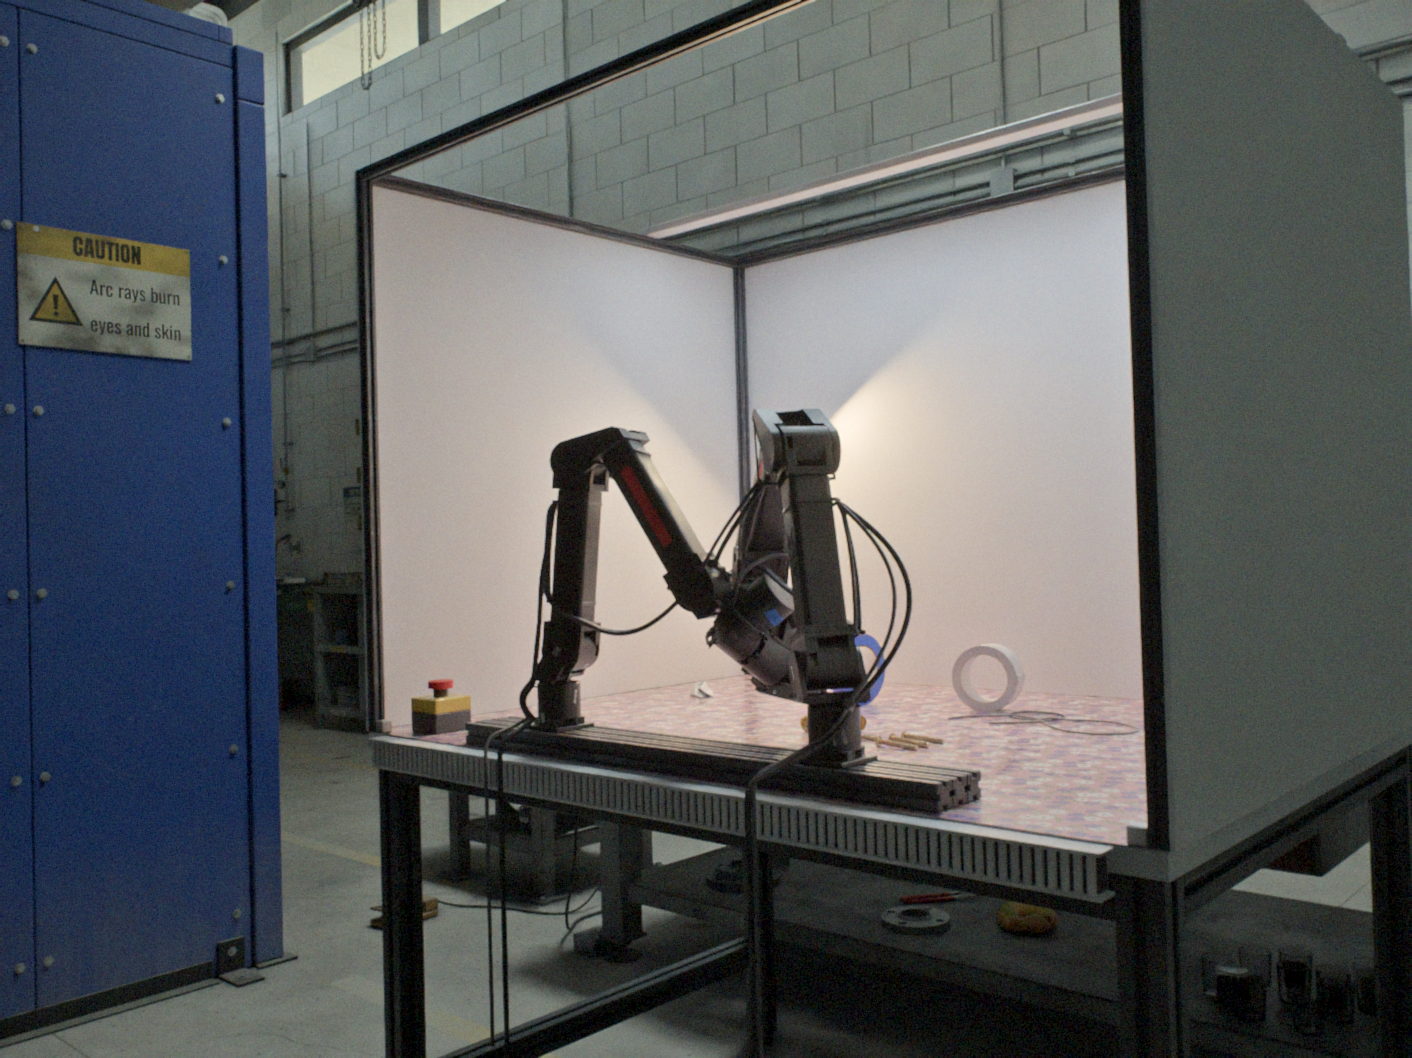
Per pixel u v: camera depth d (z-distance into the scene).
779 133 5.812
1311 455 1.382
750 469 2.615
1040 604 2.159
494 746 1.726
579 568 1.659
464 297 2.094
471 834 3.870
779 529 1.616
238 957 3.073
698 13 6.164
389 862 1.915
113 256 2.906
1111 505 2.069
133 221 2.948
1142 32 1.071
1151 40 1.074
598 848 4.252
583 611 1.668
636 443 1.653
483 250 2.127
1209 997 2.213
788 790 1.364
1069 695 2.118
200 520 3.047
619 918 3.072
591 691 2.281
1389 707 1.598
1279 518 1.291
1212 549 1.143
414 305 2.017
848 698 1.347
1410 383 1.743
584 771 1.538
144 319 2.956
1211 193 1.172
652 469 1.646
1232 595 1.178
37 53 2.798
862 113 5.487
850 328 2.436
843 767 1.326
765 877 2.559
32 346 2.770
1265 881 3.624
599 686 2.296
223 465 3.096
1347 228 1.524
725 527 1.505
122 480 2.909
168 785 2.966
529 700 2.170
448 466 2.057
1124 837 1.113
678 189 6.266
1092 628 2.093
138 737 2.916
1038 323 2.159
